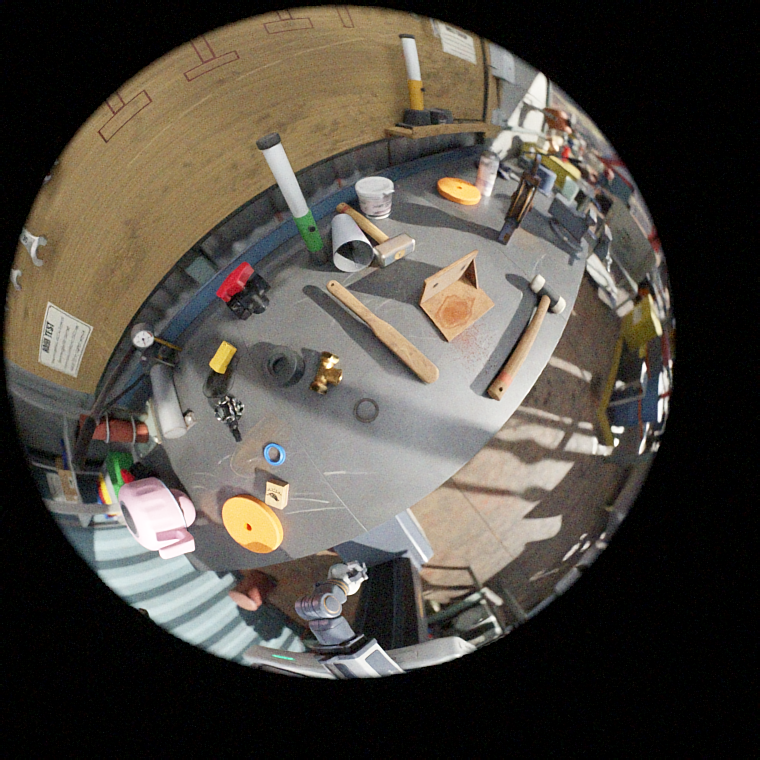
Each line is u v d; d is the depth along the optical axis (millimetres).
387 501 286
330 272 462
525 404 957
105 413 289
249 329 458
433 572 680
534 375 291
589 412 717
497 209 438
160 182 198
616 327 741
